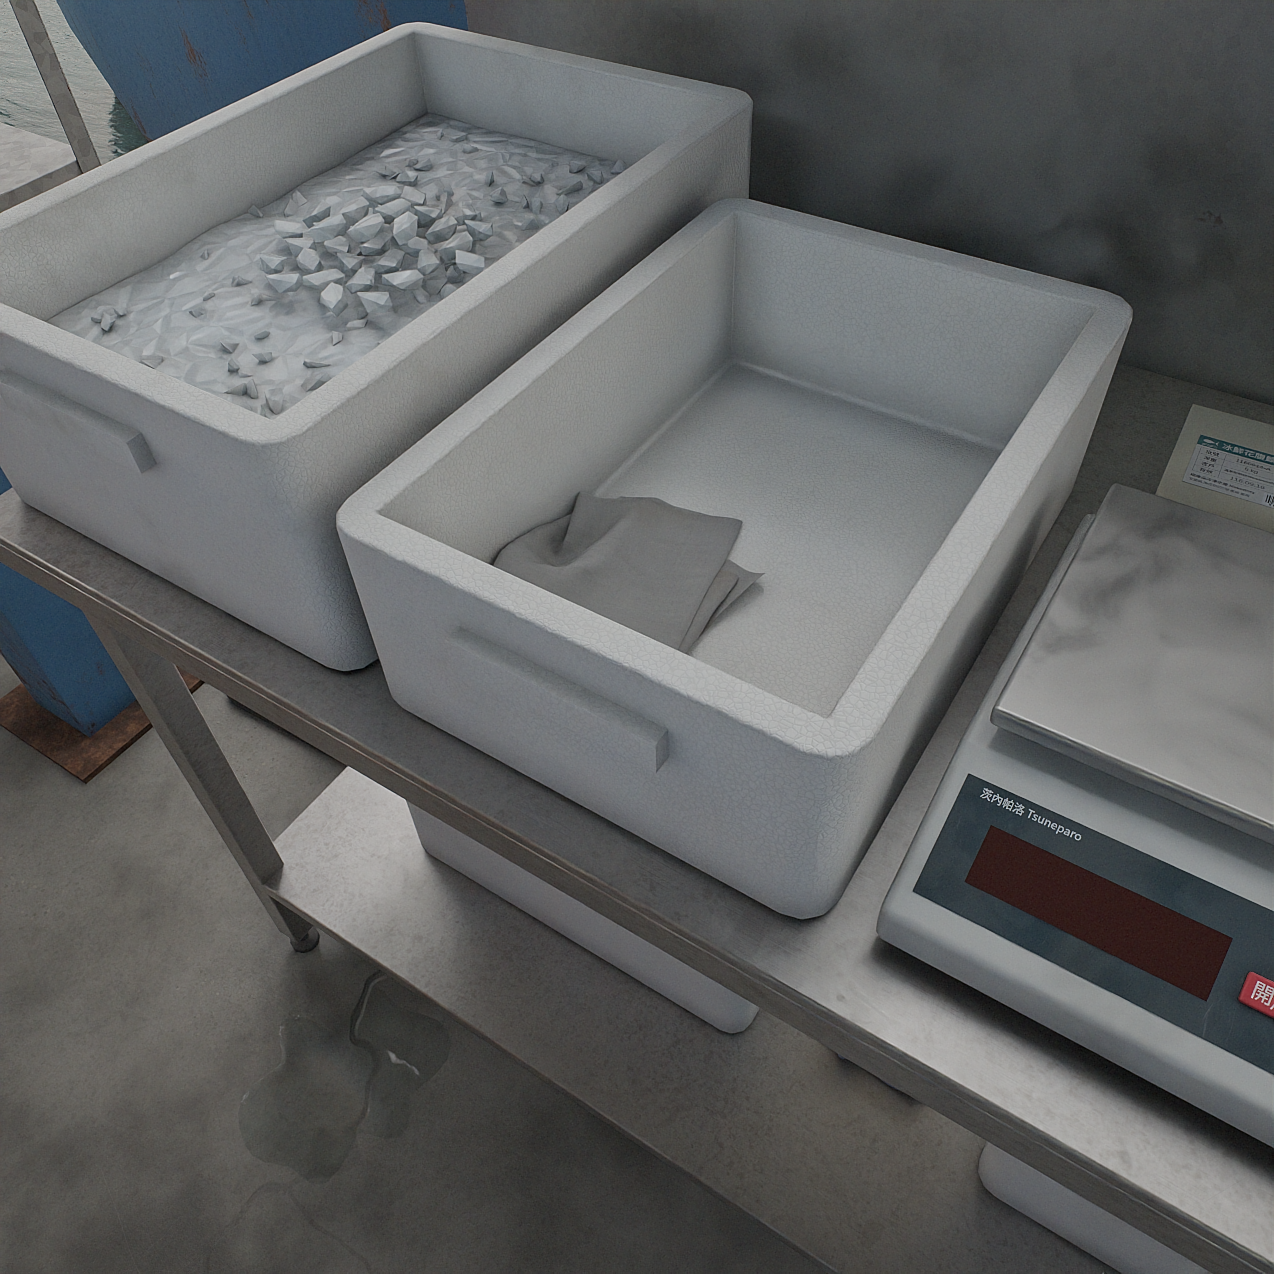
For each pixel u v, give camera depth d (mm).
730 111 883
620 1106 1125
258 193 958
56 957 1475
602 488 836
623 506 809
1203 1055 512
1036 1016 555
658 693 529
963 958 558
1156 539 654
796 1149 1091
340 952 1467
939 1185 1065
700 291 853
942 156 952
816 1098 1125
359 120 1023
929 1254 1024
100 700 1707
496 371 738
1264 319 892
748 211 849
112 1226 1244
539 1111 1317
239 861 1298
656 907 622
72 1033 1402
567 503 804
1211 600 618
